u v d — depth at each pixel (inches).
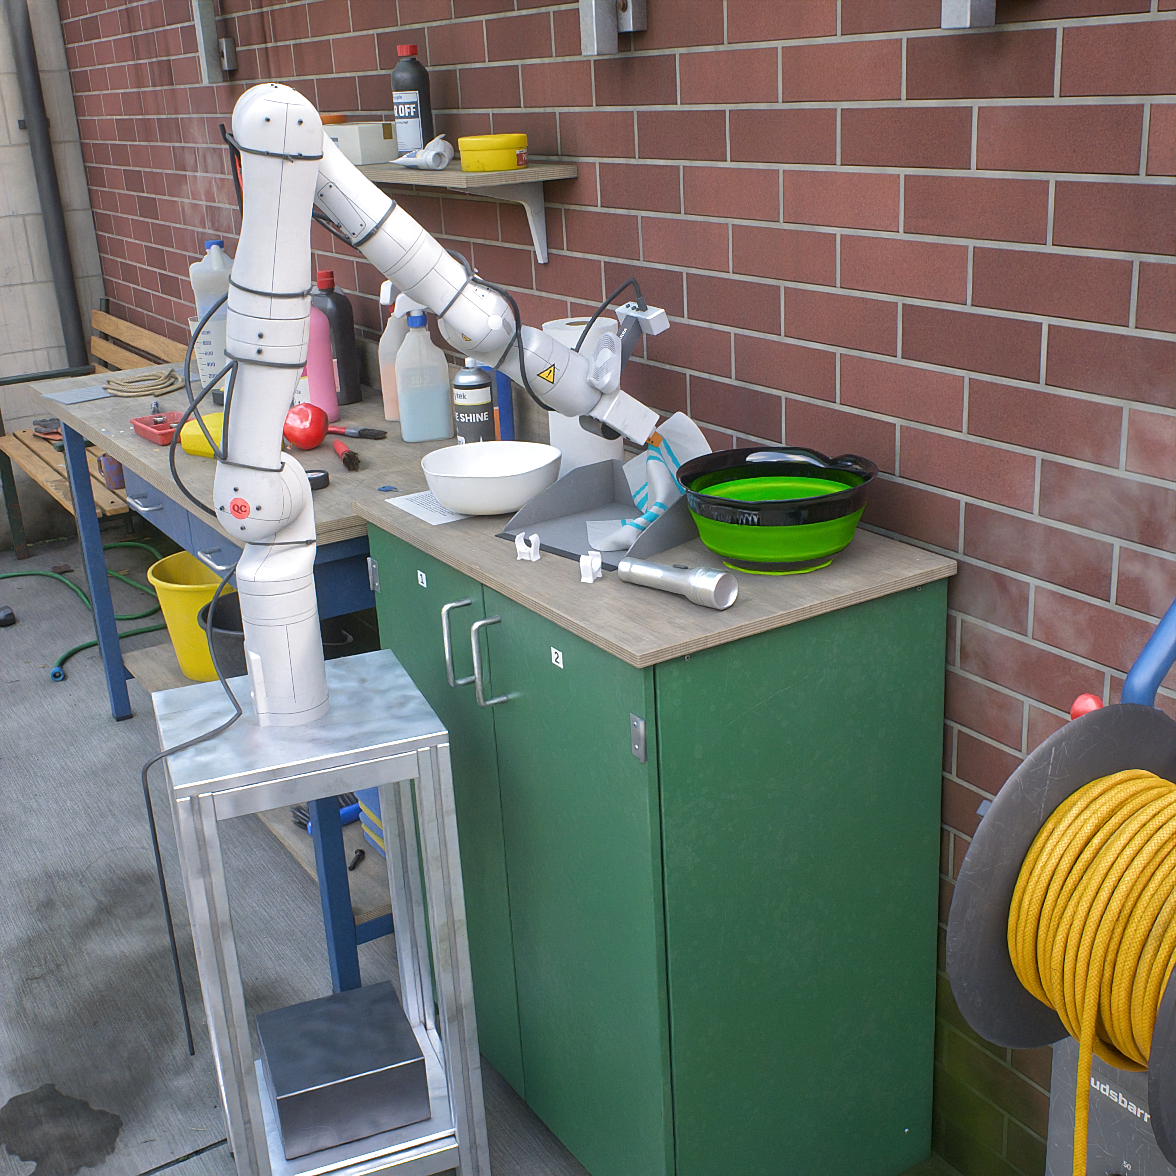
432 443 103.84
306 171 61.24
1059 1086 44.42
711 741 64.56
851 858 71.46
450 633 74.82
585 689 66.25
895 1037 76.94
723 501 66.62
